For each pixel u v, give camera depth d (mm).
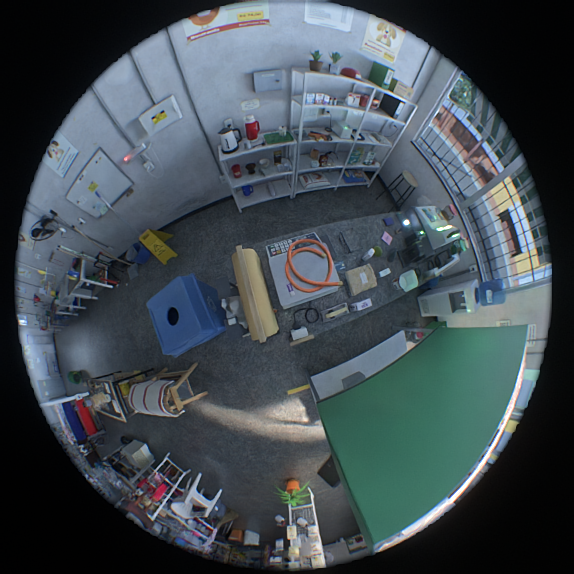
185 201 1709
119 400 823
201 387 1615
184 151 1053
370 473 253
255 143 1157
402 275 884
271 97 816
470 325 1034
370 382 879
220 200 1981
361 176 1923
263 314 666
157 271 1864
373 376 939
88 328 1636
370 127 1222
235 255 709
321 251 793
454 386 361
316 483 1296
